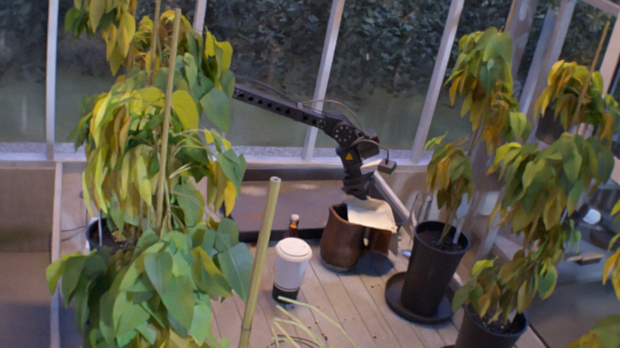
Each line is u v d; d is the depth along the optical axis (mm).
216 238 656
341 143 1763
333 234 1812
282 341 1556
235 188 690
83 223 1820
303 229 1943
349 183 1815
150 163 716
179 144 709
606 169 1138
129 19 1133
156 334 687
